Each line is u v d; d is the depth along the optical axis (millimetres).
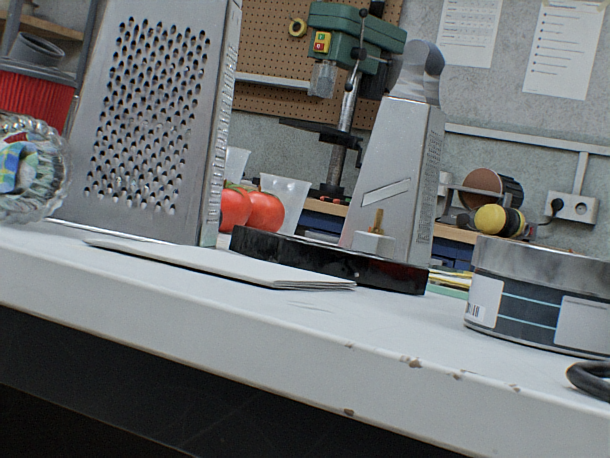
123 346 574
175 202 786
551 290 581
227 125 837
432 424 444
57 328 599
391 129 1253
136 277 543
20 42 1083
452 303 795
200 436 543
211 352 505
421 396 448
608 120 3565
